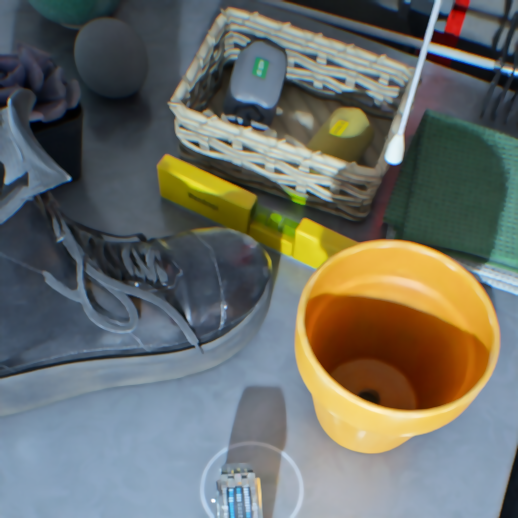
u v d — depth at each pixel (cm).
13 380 52.7
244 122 67.8
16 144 39.4
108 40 64.3
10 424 56.5
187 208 65.9
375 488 58.2
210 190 62.5
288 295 64.1
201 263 55.2
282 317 63.2
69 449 56.3
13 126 38.2
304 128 70.9
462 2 82.5
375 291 54.8
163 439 57.6
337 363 60.3
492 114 75.5
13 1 73.5
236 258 55.9
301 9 73.3
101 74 65.5
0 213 38.5
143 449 57.1
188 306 54.5
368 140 67.2
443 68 77.2
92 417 57.6
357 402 46.3
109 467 56.2
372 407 46.2
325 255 62.9
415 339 57.8
